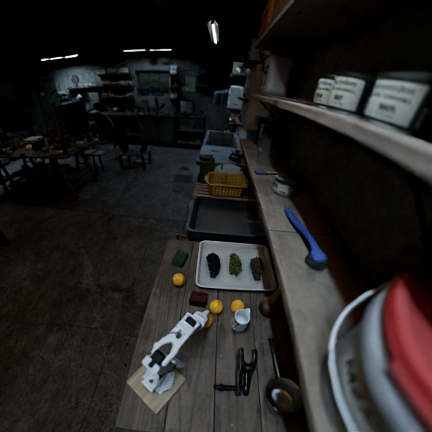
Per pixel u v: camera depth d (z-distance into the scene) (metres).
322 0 0.334
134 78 4.442
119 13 1.972
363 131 0.180
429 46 0.255
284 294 0.349
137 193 2.921
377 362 0.122
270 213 0.564
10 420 0.773
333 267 0.404
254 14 1.988
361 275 0.387
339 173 0.539
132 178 3.327
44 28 2.030
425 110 0.208
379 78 0.236
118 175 3.385
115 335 1.248
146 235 2.178
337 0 0.325
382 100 0.235
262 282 0.907
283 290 0.357
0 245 1.703
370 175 0.411
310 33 0.553
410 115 0.215
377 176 0.388
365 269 0.398
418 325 0.122
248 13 1.982
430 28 0.258
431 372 0.094
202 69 4.172
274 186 0.671
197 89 4.494
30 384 0.867
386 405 0.106
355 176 0.466
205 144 2.670
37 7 1.873
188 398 0.495
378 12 0.339
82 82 4.429
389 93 0.222
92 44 2.264
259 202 0.621
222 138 3.464
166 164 3.980
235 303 0.746
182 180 3.412
